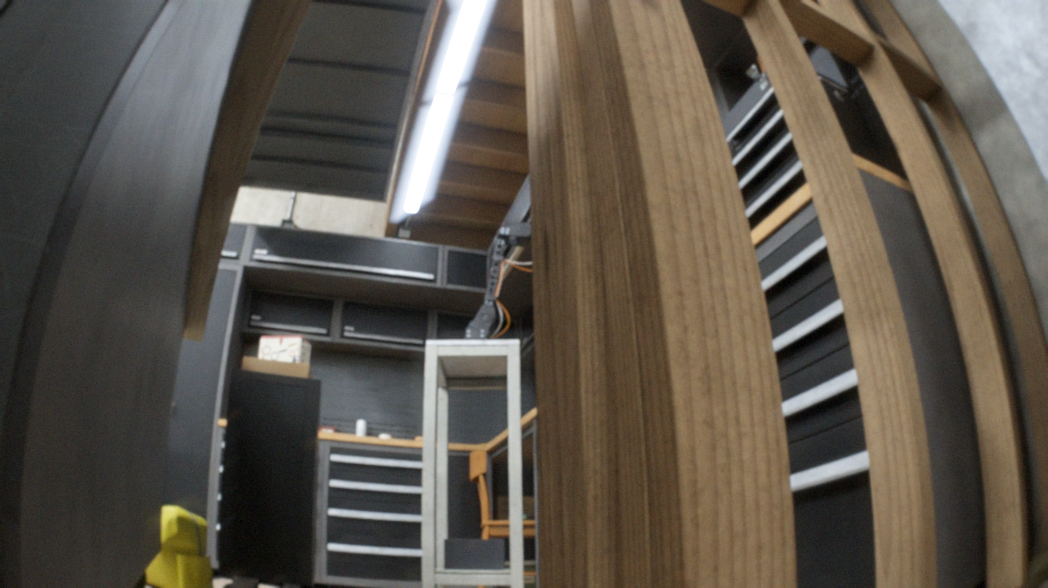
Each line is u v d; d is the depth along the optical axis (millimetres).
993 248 1063
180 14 224
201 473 2873
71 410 202
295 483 1761
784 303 1178
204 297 1558
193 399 3022
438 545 1969
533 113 669
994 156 1070
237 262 3439
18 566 109
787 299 1170
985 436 760
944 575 673
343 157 3470
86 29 157
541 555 487
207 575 1802
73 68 151
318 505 3041
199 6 265
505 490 4007
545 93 630
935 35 1227
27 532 125
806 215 1123
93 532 264
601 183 453
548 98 621
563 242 525
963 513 738
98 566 274
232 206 1150
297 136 3174
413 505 3220
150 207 358
